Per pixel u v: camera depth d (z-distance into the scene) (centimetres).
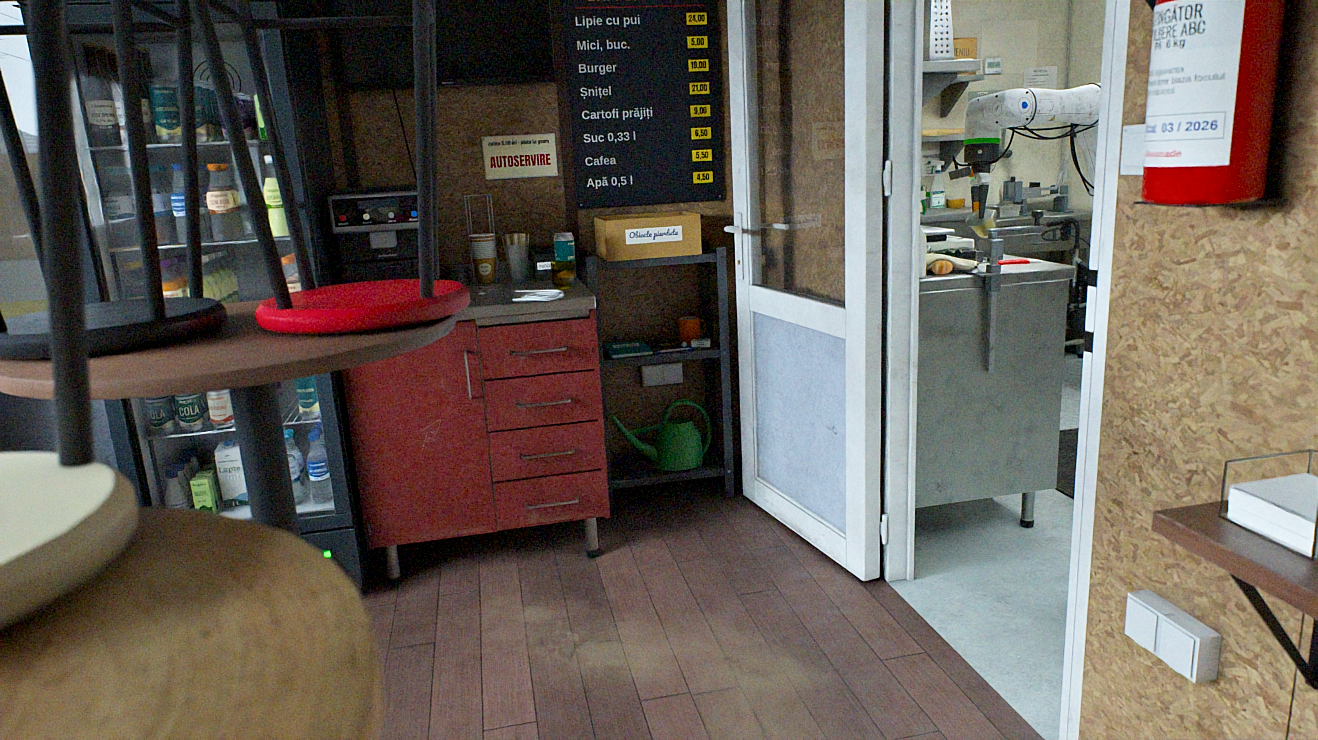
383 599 269.7
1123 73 149.4
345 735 37.7
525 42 300.6
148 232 123.3
